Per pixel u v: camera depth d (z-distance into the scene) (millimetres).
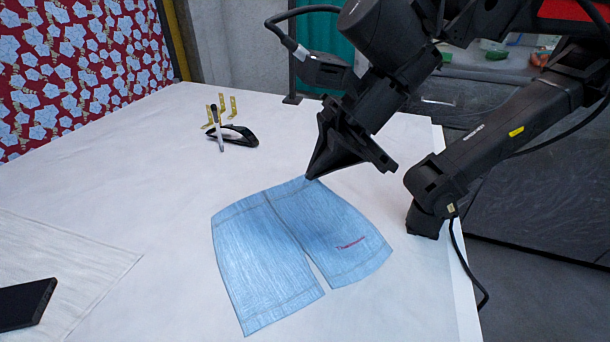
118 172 613
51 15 659
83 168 623
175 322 359
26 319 342
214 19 1695
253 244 443
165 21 964
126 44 857
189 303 380
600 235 1193
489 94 1015
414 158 684
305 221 406
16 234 466
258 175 615
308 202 376
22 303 358
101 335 345
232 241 443
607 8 285
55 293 385
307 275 415
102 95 817
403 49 256
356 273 419
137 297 385
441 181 393
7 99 613
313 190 367
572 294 1247
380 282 411
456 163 397
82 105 768
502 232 1346
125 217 505
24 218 495
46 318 358
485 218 1331
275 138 750
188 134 757
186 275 414
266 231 437
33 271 411
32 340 336
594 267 1365
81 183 580
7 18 586
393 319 368
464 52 1204
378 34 243
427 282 413
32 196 545
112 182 585
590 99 362
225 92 1013
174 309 373
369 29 240
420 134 785
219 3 1708
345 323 363
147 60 943
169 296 387
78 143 708
